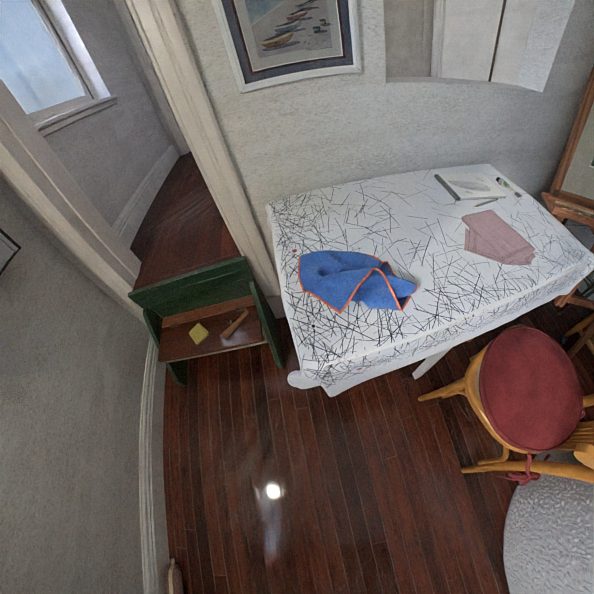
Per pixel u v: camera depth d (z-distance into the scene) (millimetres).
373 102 568
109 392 812
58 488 403
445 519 591
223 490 830
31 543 253
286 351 1228
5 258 403
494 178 627
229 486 841
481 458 700
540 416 400
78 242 697
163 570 547
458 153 727
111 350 909
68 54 722
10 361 417
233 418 1049
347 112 589
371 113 596
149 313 1046
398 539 590
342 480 800
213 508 776
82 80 874
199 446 975
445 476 705
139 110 1431
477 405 516
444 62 944
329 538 647
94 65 859
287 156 679
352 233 565
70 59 747
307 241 575
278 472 863
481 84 521
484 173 651
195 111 495
